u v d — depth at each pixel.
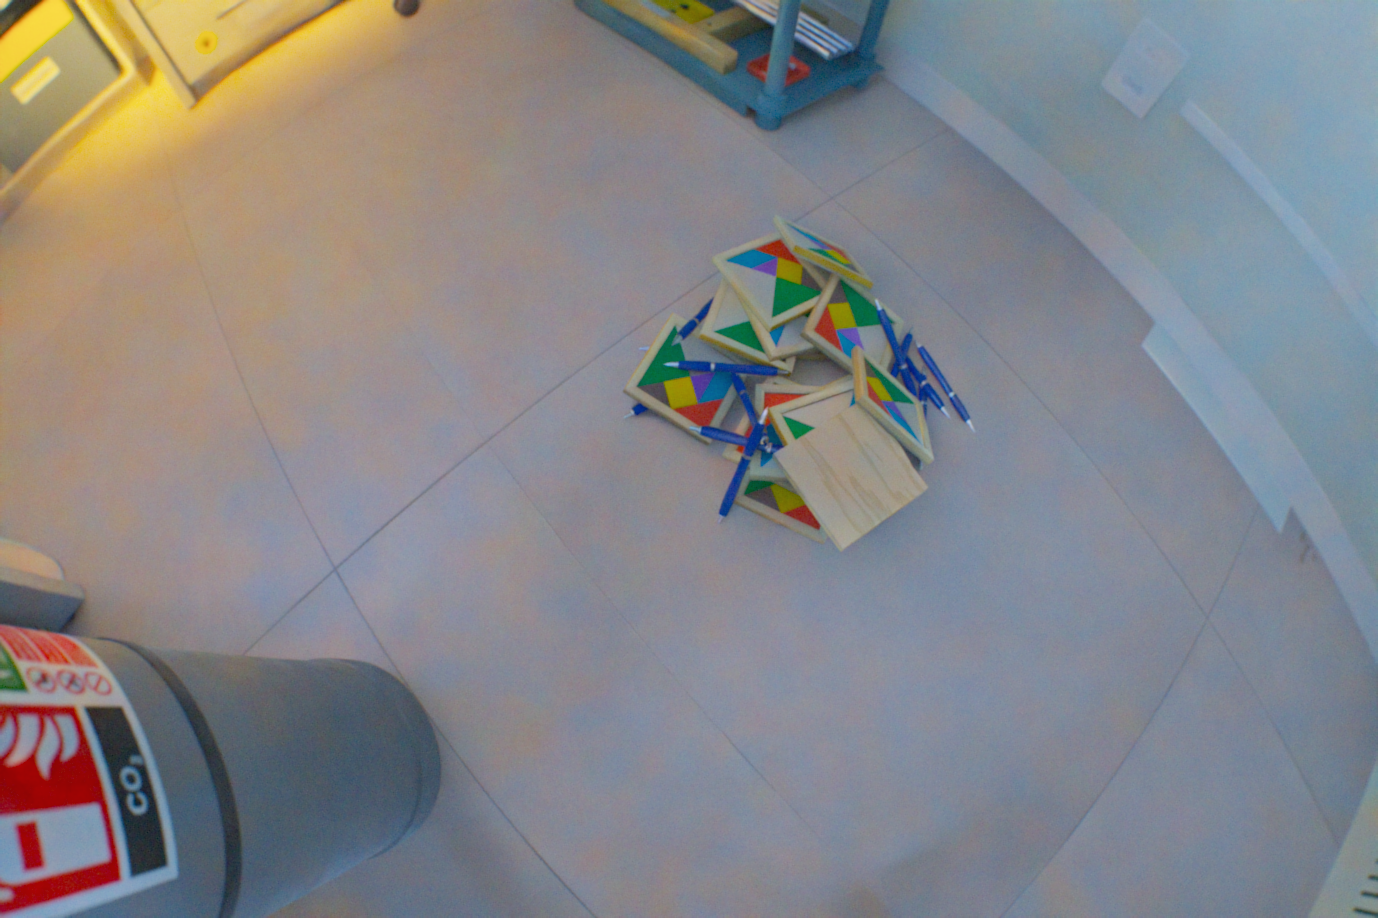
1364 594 0.598
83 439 0.611
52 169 0.783
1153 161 0.605
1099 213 0.731
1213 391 0.728
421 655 0.571
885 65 0.857
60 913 0.107
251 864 0.235
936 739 0.572
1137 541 0.650
